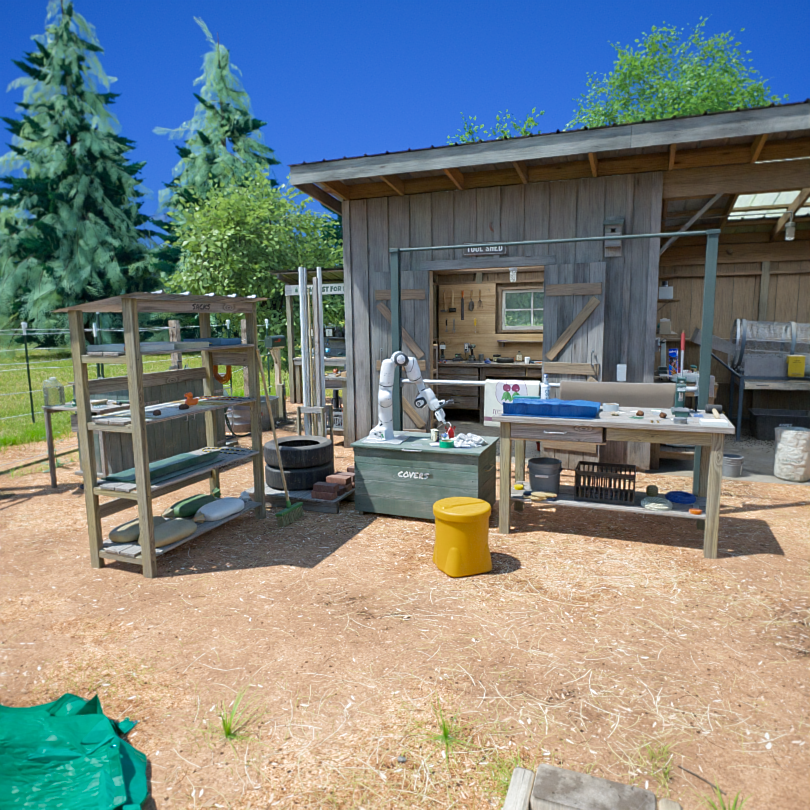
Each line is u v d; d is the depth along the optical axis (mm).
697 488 4629
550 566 3750
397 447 4540
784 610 3151
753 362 7196
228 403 4295
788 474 5550
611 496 4330
